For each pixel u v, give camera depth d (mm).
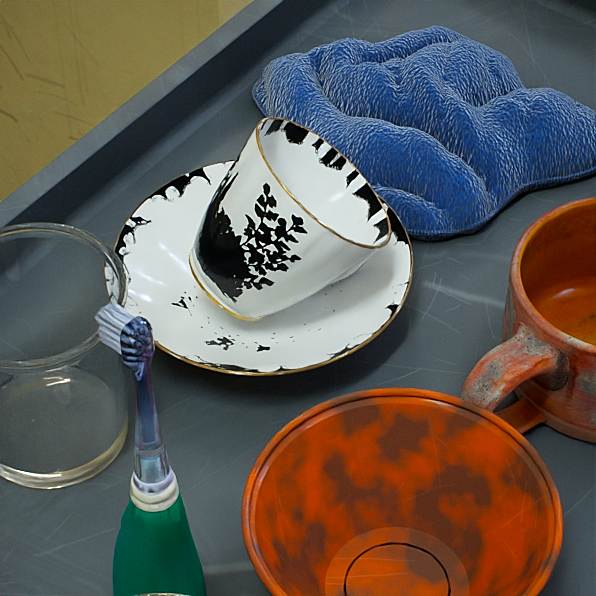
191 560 616
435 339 768
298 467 670
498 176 810
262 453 656
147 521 589
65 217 815
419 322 775
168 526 592
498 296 785
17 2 1662
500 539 665
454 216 803
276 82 852
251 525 638
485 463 672
